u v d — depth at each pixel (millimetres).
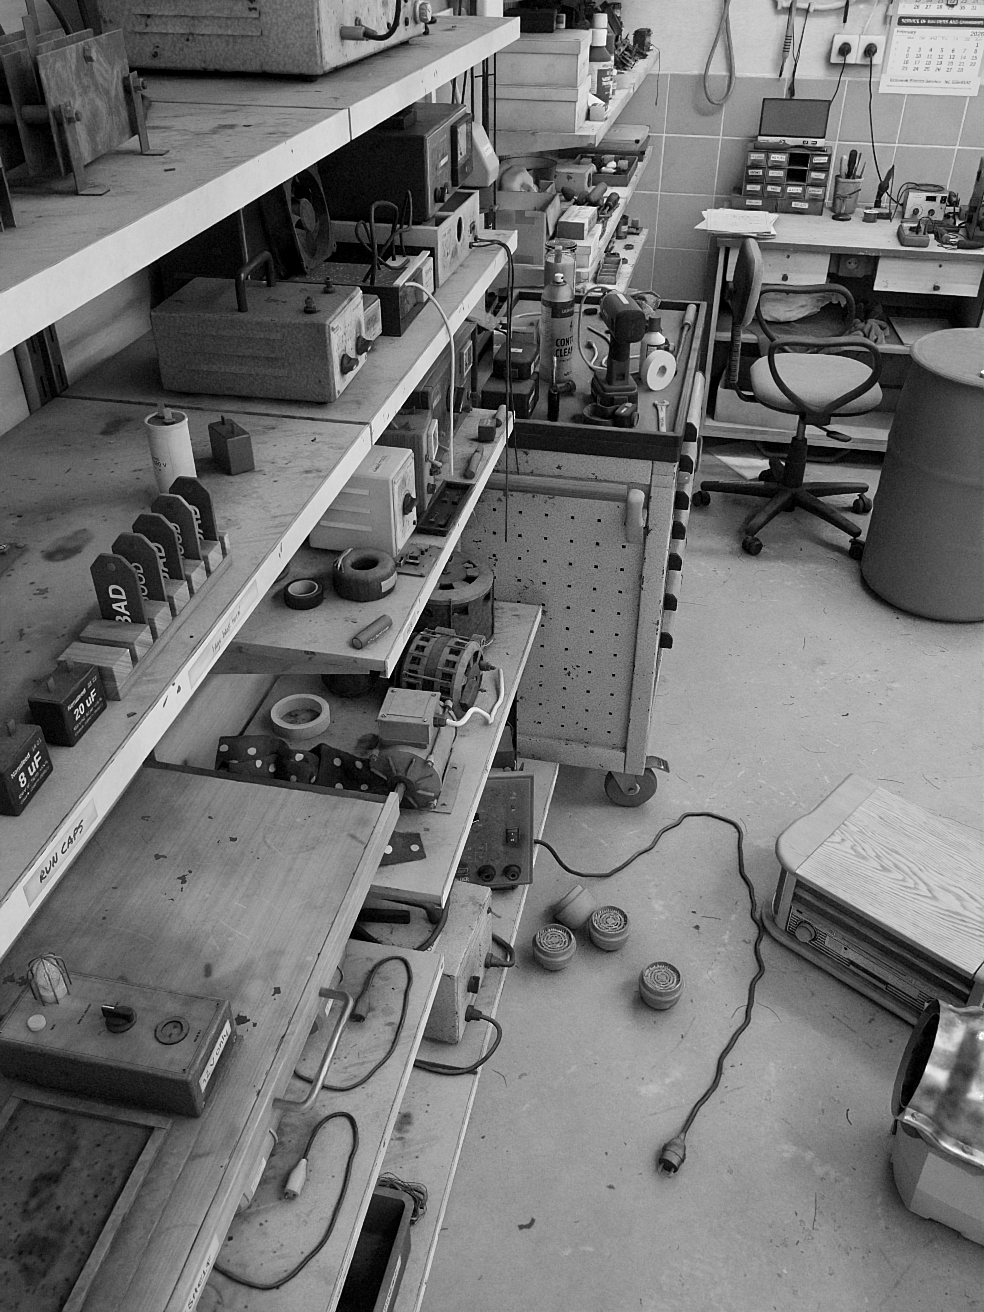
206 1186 1026
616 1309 1702
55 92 710
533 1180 1870
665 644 2491
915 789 2669
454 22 1586
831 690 2991
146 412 1209
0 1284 941
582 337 2469
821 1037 2100
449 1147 1725
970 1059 1643
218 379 1215
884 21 3749
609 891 2400
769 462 3944
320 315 1174
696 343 2381
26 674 815
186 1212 1006
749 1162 1896
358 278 1435
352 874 1346
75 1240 971
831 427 4089
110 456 1118
